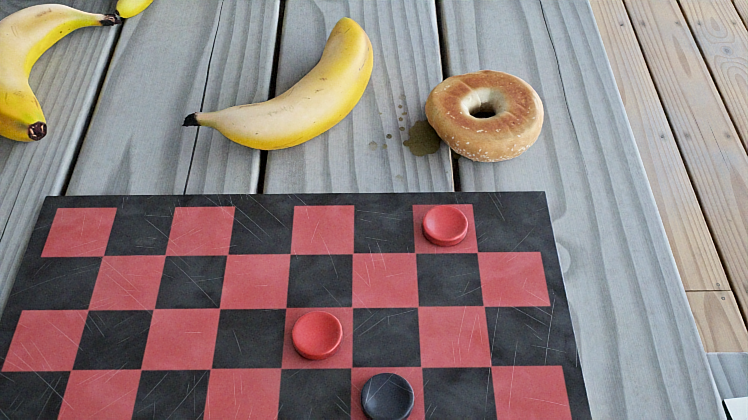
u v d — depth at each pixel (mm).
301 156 543
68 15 614
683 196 1491
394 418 403
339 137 556
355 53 559
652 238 493
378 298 460
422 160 540
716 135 1601
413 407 414
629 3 1911
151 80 599
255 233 494
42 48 605
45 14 604
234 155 544
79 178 531
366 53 567
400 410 406
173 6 663
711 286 1352
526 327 446
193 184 526
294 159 541
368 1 666
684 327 449
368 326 447
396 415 404
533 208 506
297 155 544
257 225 498
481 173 531
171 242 489
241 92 589
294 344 433
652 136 1601
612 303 461
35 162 541
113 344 441
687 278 1364
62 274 473
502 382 423
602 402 419
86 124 579
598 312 456
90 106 587
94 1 669
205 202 511
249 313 454
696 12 1885
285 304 458
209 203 511
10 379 426
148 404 416
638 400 419
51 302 460
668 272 475
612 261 481
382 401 410
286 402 416
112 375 428
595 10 1894
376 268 475
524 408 413
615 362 435
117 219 502
